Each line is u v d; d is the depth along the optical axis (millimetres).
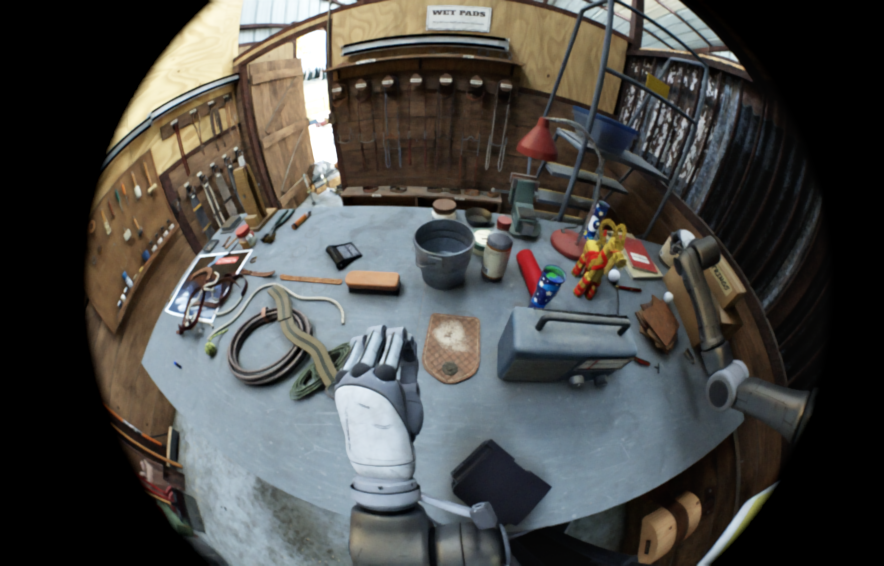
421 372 476
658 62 640
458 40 1011
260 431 320
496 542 111
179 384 293
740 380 196
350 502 272
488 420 415
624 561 149
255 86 1125
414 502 138
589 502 279
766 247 329
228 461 692
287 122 1916
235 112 1114
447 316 571
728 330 426
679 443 323
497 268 611
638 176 1198
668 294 633
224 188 1370
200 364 366
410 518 123
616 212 1512
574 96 1305
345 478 305
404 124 1607
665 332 511
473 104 1472
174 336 382
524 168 1864
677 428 355
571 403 438
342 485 293
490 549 102
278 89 1488
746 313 425
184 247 1025
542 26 886
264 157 1746
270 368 399
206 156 1022
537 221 862
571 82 1218
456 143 1735
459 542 109
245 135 1415
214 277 585
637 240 860
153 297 664
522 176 812
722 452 319
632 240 852
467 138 1697
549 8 735
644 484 277
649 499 423
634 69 934
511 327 405
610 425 395
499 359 469
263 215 808
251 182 678
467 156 1821
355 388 166
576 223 1770
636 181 1229
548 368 401
